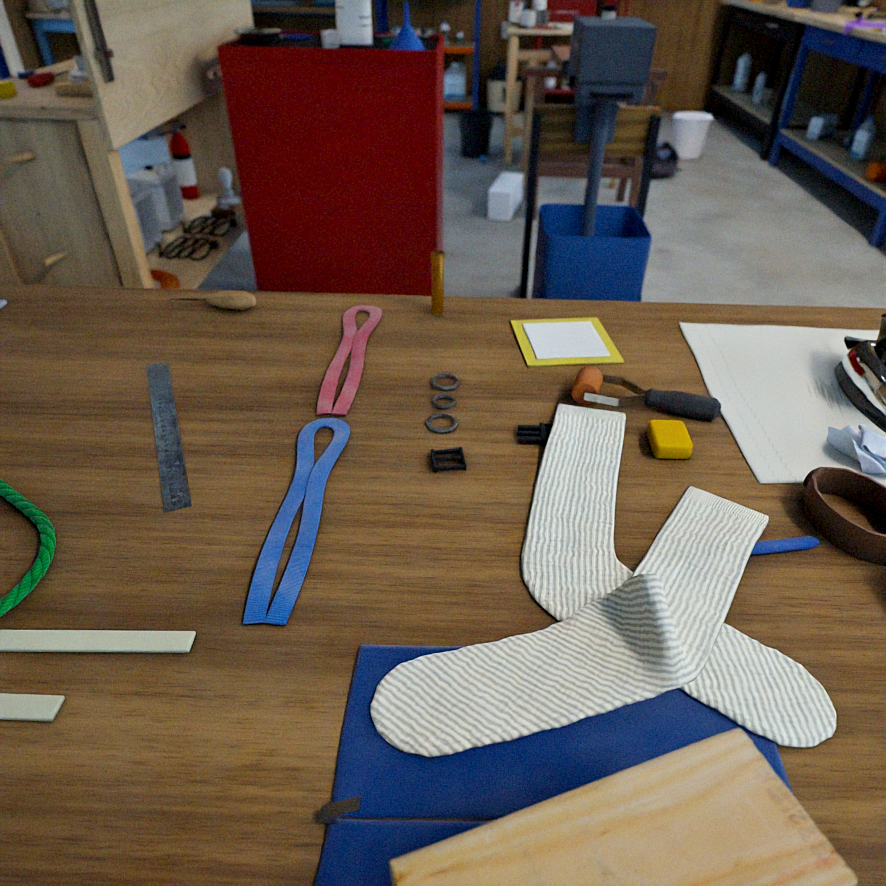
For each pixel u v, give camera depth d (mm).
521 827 338
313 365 882
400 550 617
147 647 523
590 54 2072
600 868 323
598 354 909
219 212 2845
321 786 444
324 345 925
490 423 782
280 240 2452
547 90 5904
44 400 805
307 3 5673
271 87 2161
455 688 497
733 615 563
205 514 651
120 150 4880
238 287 3014
